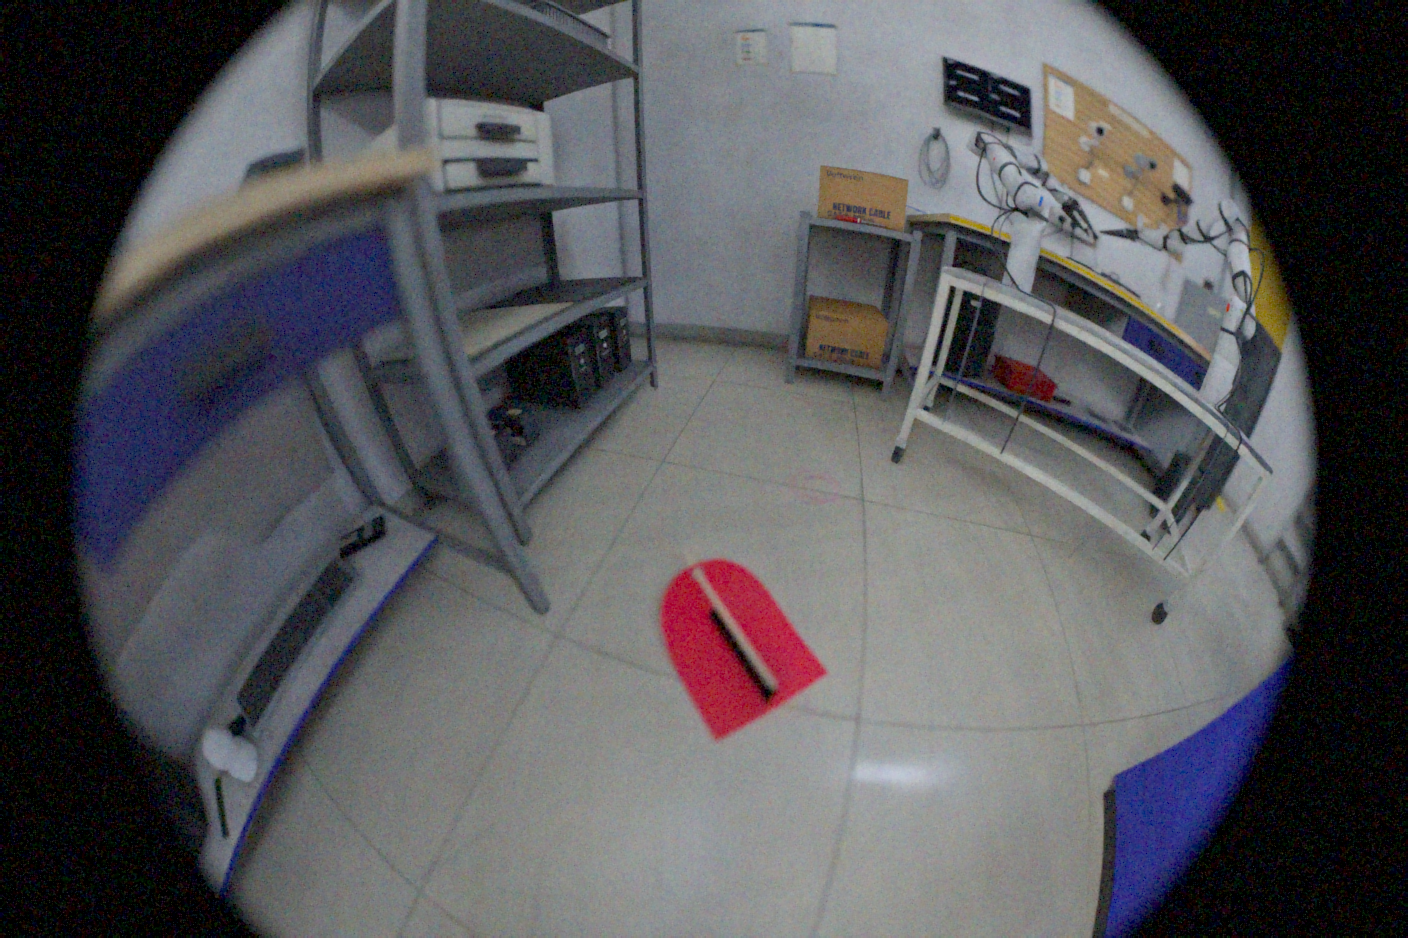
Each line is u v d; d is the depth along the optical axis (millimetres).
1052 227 899
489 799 416
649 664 639
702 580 711
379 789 370
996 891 215
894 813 391
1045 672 512
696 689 597
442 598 727
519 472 893
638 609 732
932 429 1265
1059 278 1005
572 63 564
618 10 792
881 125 973
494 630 677
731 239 1558
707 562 734
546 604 711
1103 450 1200
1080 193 698
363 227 216
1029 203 514
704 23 816
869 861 336
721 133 1215
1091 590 636
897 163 1066
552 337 997
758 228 1485
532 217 1080
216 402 123
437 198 390
